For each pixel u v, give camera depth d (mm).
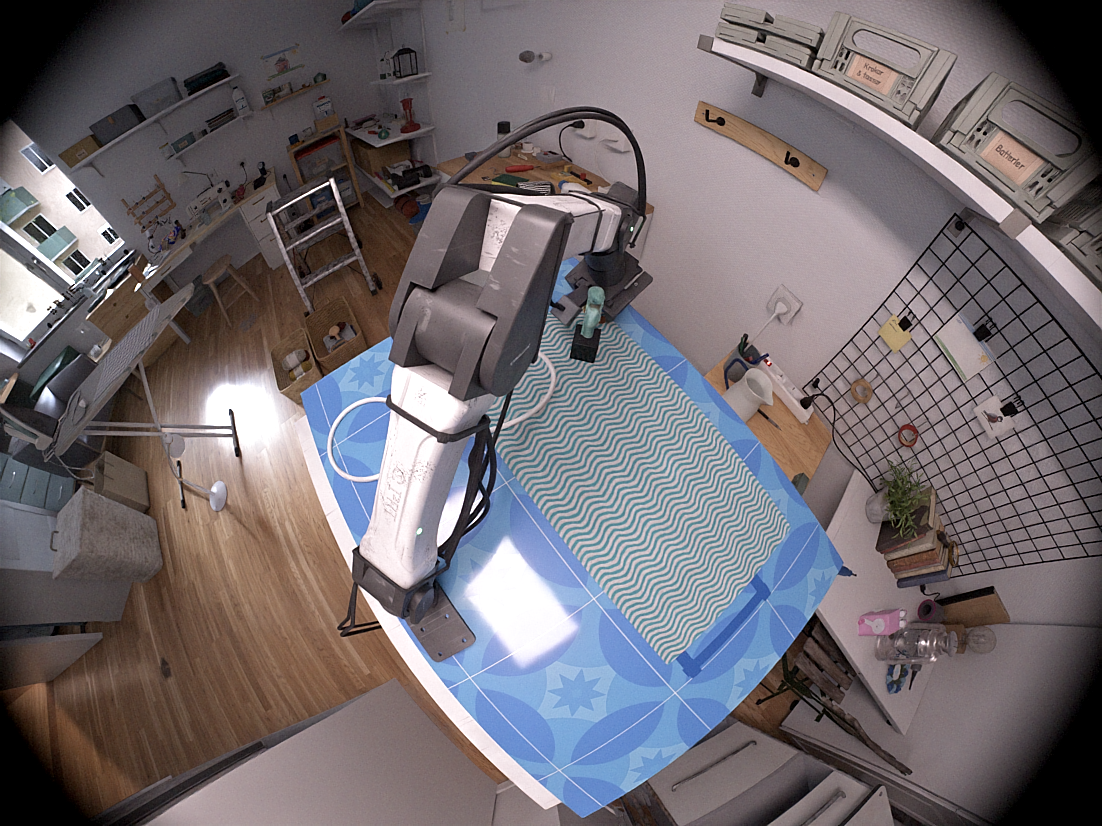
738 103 490
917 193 280
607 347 597
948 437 428
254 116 1198
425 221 194
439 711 935
